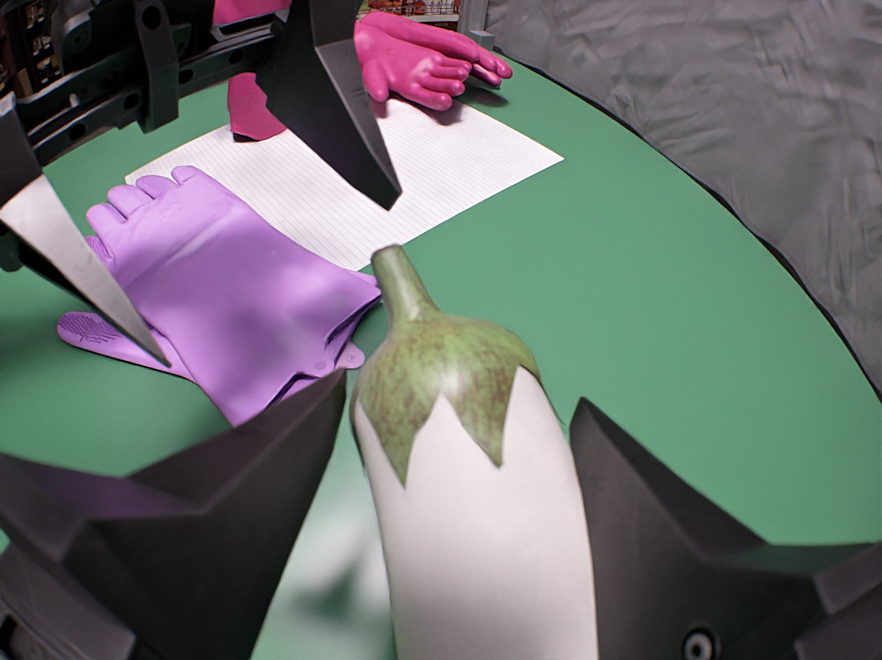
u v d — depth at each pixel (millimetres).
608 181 440
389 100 509
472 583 71
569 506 80
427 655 69
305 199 369
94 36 65
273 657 158
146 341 71
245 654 54
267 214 354
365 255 332
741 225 439
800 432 263
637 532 61
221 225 300
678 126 469
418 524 80
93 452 207
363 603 186
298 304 274
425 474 81
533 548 73
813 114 277
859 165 255
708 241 401
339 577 194
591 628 65
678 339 312
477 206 382
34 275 289
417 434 83
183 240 281
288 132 444
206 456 55
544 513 77
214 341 249
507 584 70
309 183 384
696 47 375
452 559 74
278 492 66
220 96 517
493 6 661
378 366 92
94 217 296
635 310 325
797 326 342
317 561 197
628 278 347
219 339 251
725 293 354
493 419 83
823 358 319
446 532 76
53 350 246
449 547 75
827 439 258
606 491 74
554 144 476
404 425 83
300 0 95
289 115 132
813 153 307
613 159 476
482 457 80
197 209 305
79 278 63
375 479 91
